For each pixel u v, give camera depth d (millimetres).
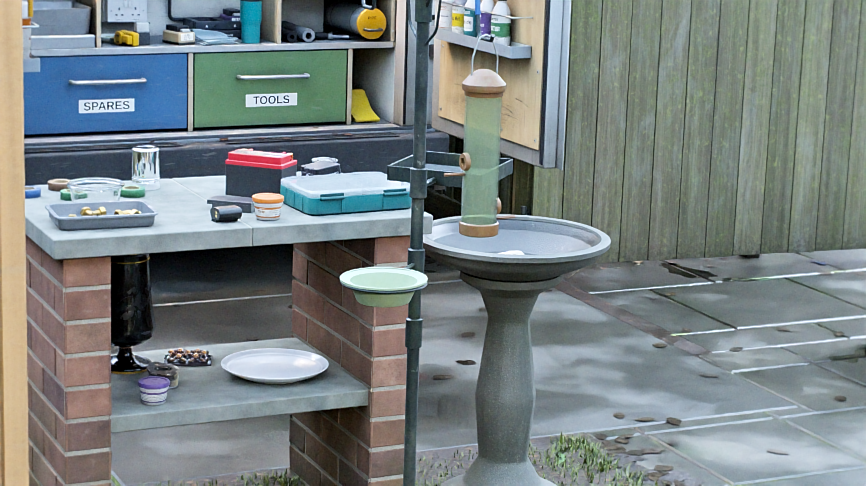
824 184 7647
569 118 7212
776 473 5278
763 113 7486
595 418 5704
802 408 5867
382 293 3577
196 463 5210
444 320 6734
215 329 6527
